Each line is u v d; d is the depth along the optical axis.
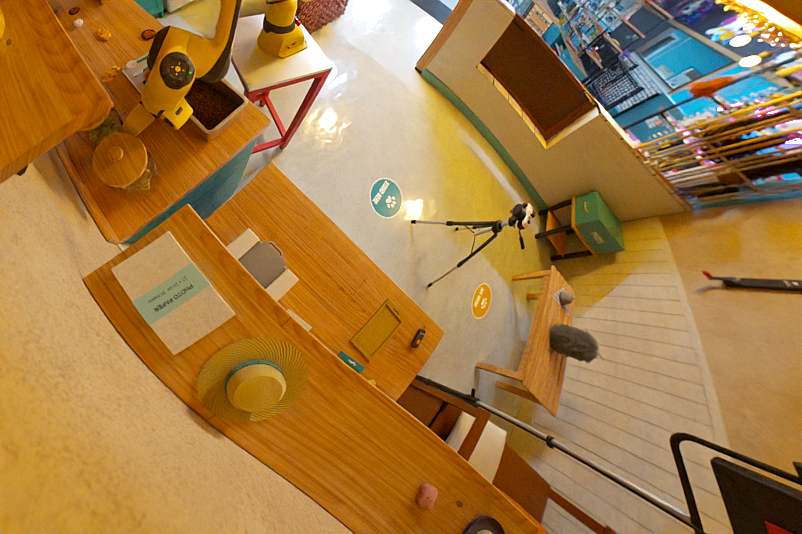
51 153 0.627
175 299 0.280
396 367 0.377
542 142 0.929
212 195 1.067
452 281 0.951
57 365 0.124
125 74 0.912
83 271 0.329
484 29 1.235
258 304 0.280
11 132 0.243
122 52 0.995
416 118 1.726
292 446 0.125
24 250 0.231
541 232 0.774
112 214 0.653
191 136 0.782
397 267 1.132
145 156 0.562
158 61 0.493
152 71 0.512
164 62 0.484
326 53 2.153
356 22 2.395
